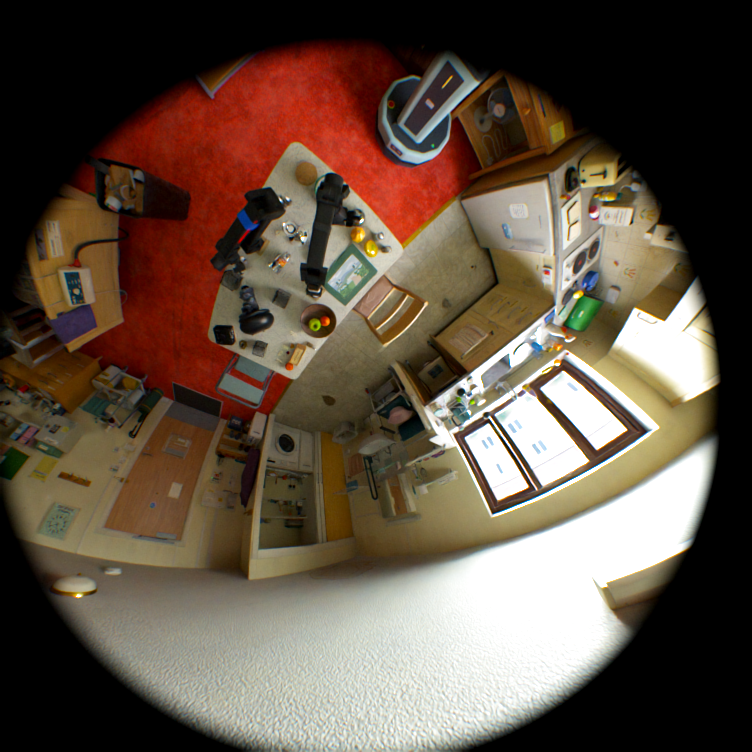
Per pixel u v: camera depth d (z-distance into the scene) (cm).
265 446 214.8
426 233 101.1
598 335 71.0
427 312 164.2
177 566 92.0
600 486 52.0
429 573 87.8
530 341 105.8
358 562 160.6
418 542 148.5
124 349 110.1
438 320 173.0
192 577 79.6
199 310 117.2
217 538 142.3
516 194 40.8
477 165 52.5
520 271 88.9
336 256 65.5
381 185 71.8
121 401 116.3
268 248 56.3
